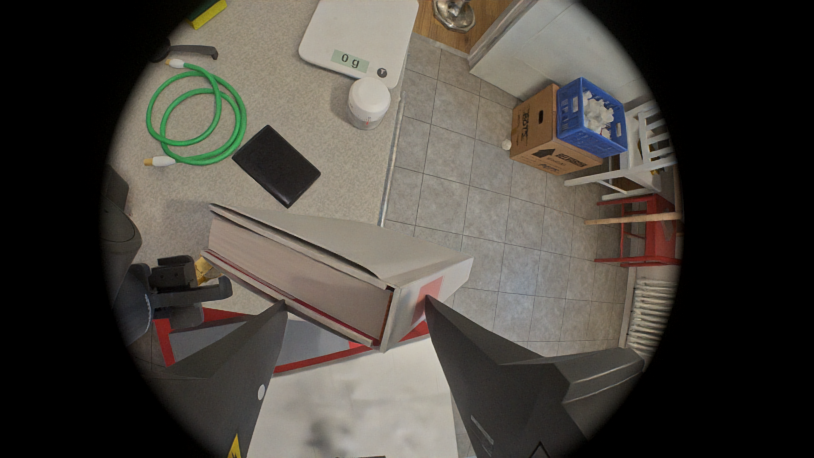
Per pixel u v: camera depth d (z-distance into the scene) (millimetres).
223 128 356
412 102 1430
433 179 1438
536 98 1419
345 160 403
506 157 1588
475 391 79
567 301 1673
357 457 350
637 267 1837
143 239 317
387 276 100
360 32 404
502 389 66
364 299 99
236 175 358
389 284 92
